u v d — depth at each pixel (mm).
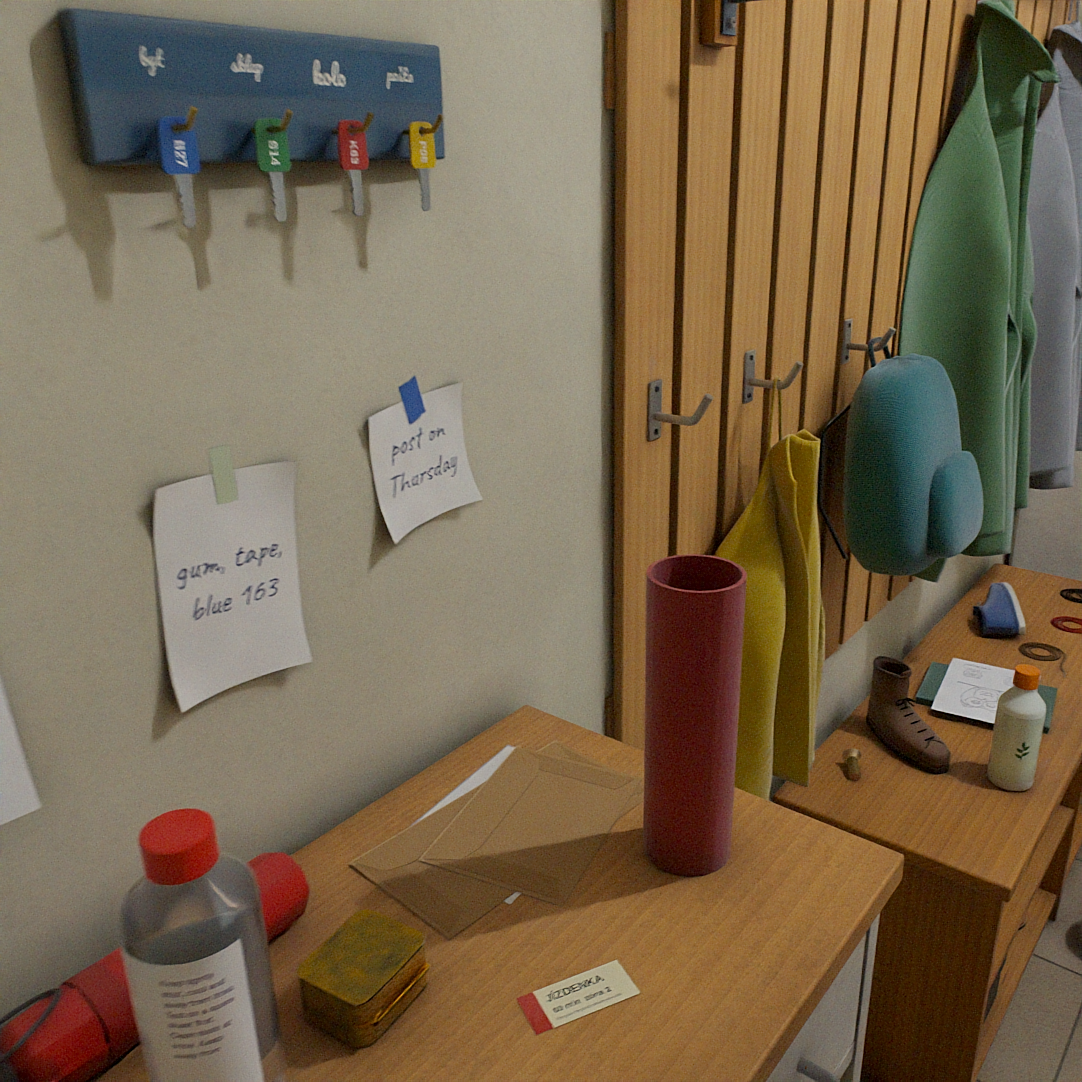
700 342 1044
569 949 638
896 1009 1465
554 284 863
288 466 672
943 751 1521
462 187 753
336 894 691
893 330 1298
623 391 953
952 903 1355
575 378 915
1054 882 1835
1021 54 1442
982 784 1498
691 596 624
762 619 1139
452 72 722
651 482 1024
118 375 571
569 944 642
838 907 668
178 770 659
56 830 599
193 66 554
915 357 1306
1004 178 1501
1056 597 2120
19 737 569
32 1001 549
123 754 624
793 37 1066
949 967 1387
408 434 761
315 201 652
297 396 673
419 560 800
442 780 817
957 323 1528
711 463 1117
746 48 996
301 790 750
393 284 719
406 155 686
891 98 1309
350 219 677
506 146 782
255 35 579
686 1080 545
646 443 1000
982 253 1490
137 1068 560
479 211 773
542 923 660
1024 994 1699
